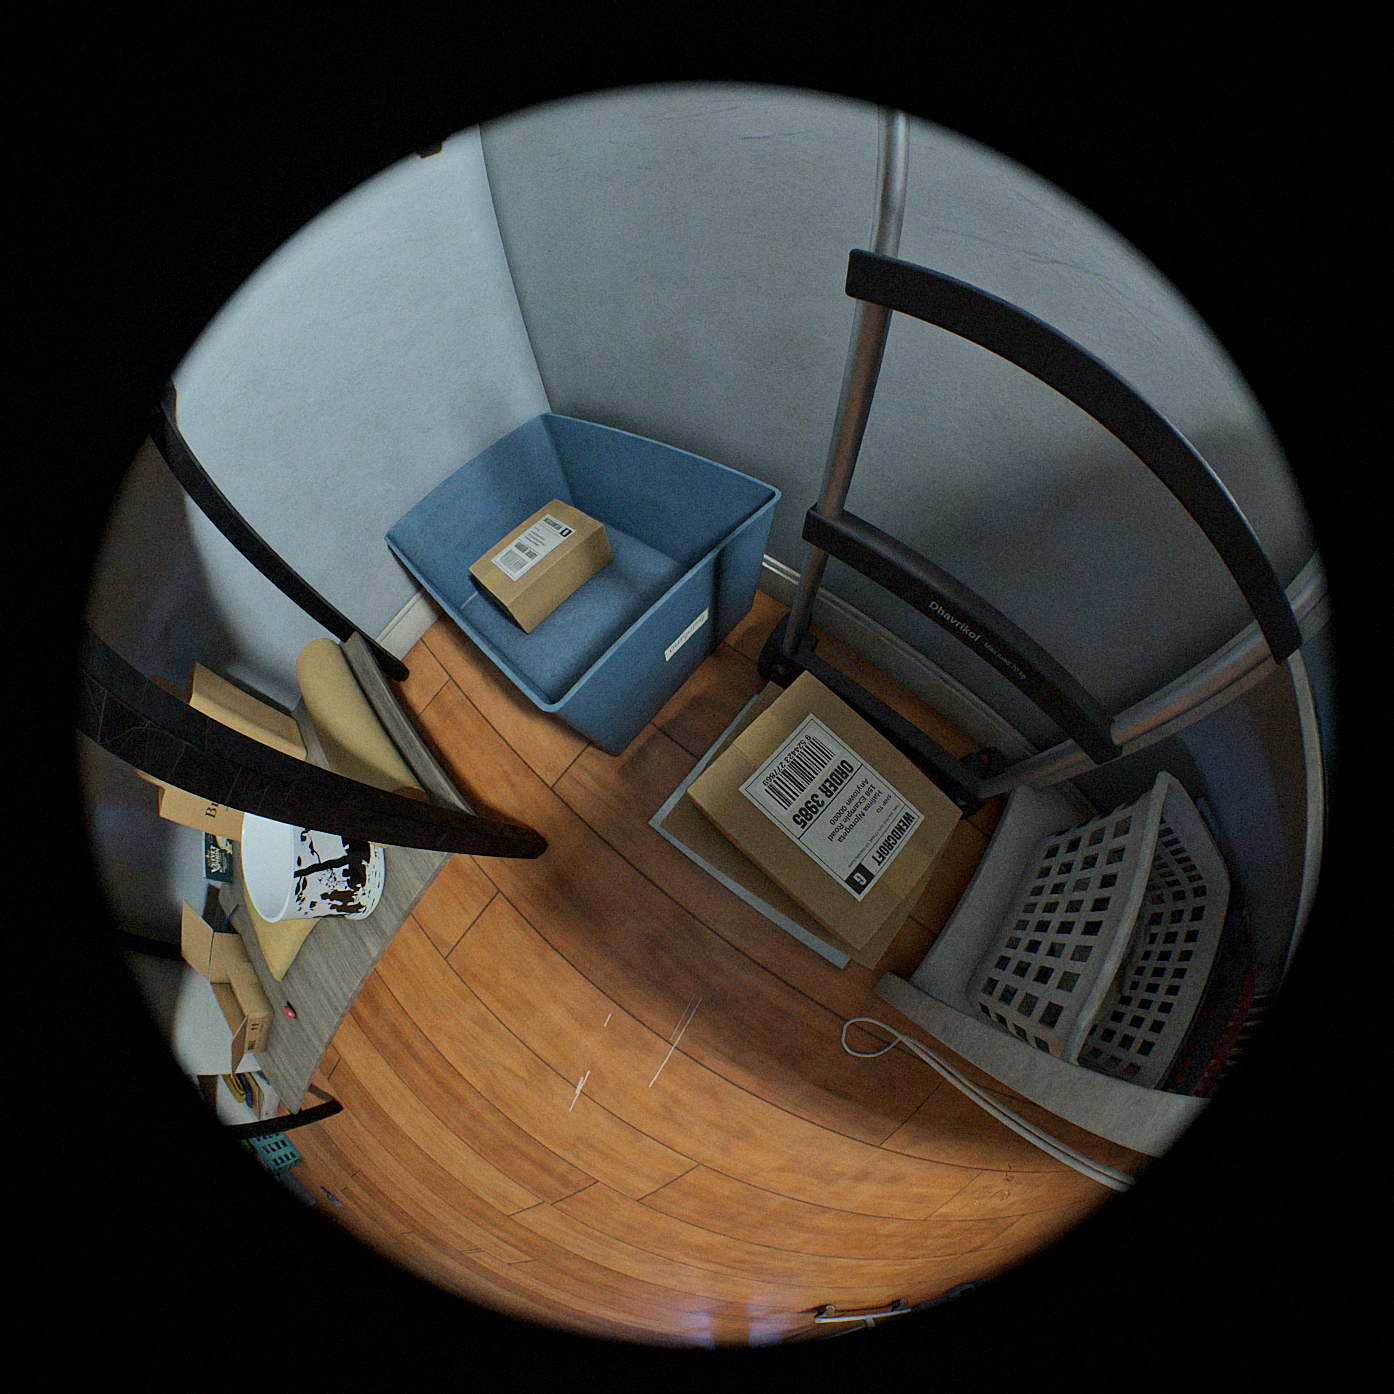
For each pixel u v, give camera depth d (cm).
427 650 72.6
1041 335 7.0
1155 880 29.6
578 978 50.4
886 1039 44.5
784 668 53.8
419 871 38.4
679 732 64.2
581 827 59.1
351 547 48.1
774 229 16.8
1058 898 32.7
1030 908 42.1
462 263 23.4
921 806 33.8
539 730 65.1
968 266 11.2
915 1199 25.6
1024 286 9.4
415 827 28.3
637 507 69.8
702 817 43.1
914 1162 31.6
